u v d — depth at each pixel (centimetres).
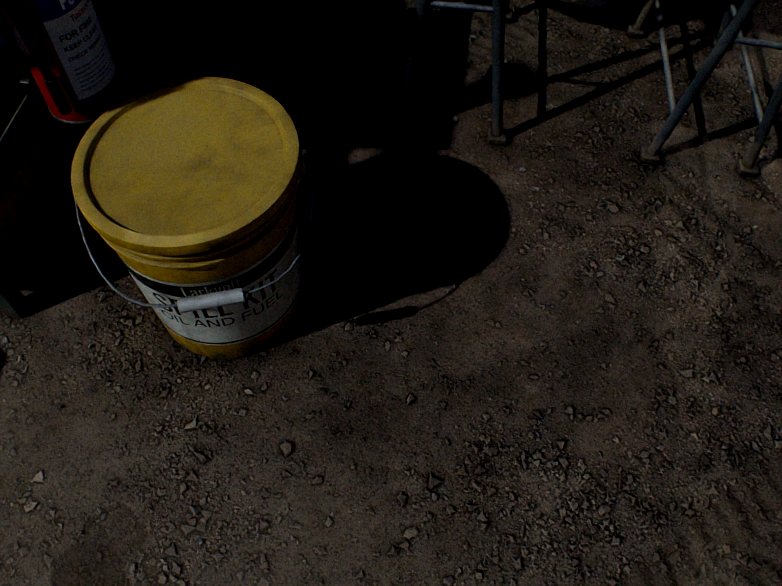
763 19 172.5
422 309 124.6
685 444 112.0
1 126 114.9
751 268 130.9
